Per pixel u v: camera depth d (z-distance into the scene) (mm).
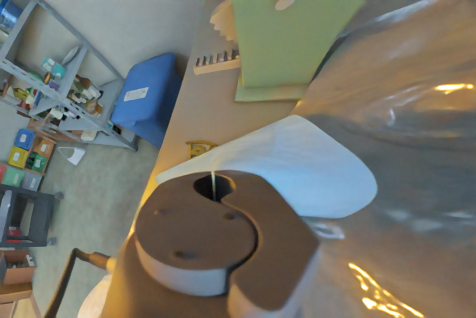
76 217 1733
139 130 912
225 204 59
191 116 269
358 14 113
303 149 108
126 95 831
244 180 72
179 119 286
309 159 101
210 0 298
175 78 758
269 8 106
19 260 2194
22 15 617
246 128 200
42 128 2696
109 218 1371
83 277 1383
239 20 126
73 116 1353
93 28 748
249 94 199
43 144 2673
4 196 1928
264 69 161
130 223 1197
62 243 1789
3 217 1662
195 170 175
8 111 2526
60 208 2053
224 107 230
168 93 741
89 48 871
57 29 824
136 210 1193
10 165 2509
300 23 106
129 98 804
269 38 127
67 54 937
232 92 225
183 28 582
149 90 713
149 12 569
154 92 689
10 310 2175
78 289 1382
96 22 706
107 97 1141
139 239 56
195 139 253
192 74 290
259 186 62
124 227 1226
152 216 68
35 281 2011
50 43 965
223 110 230
